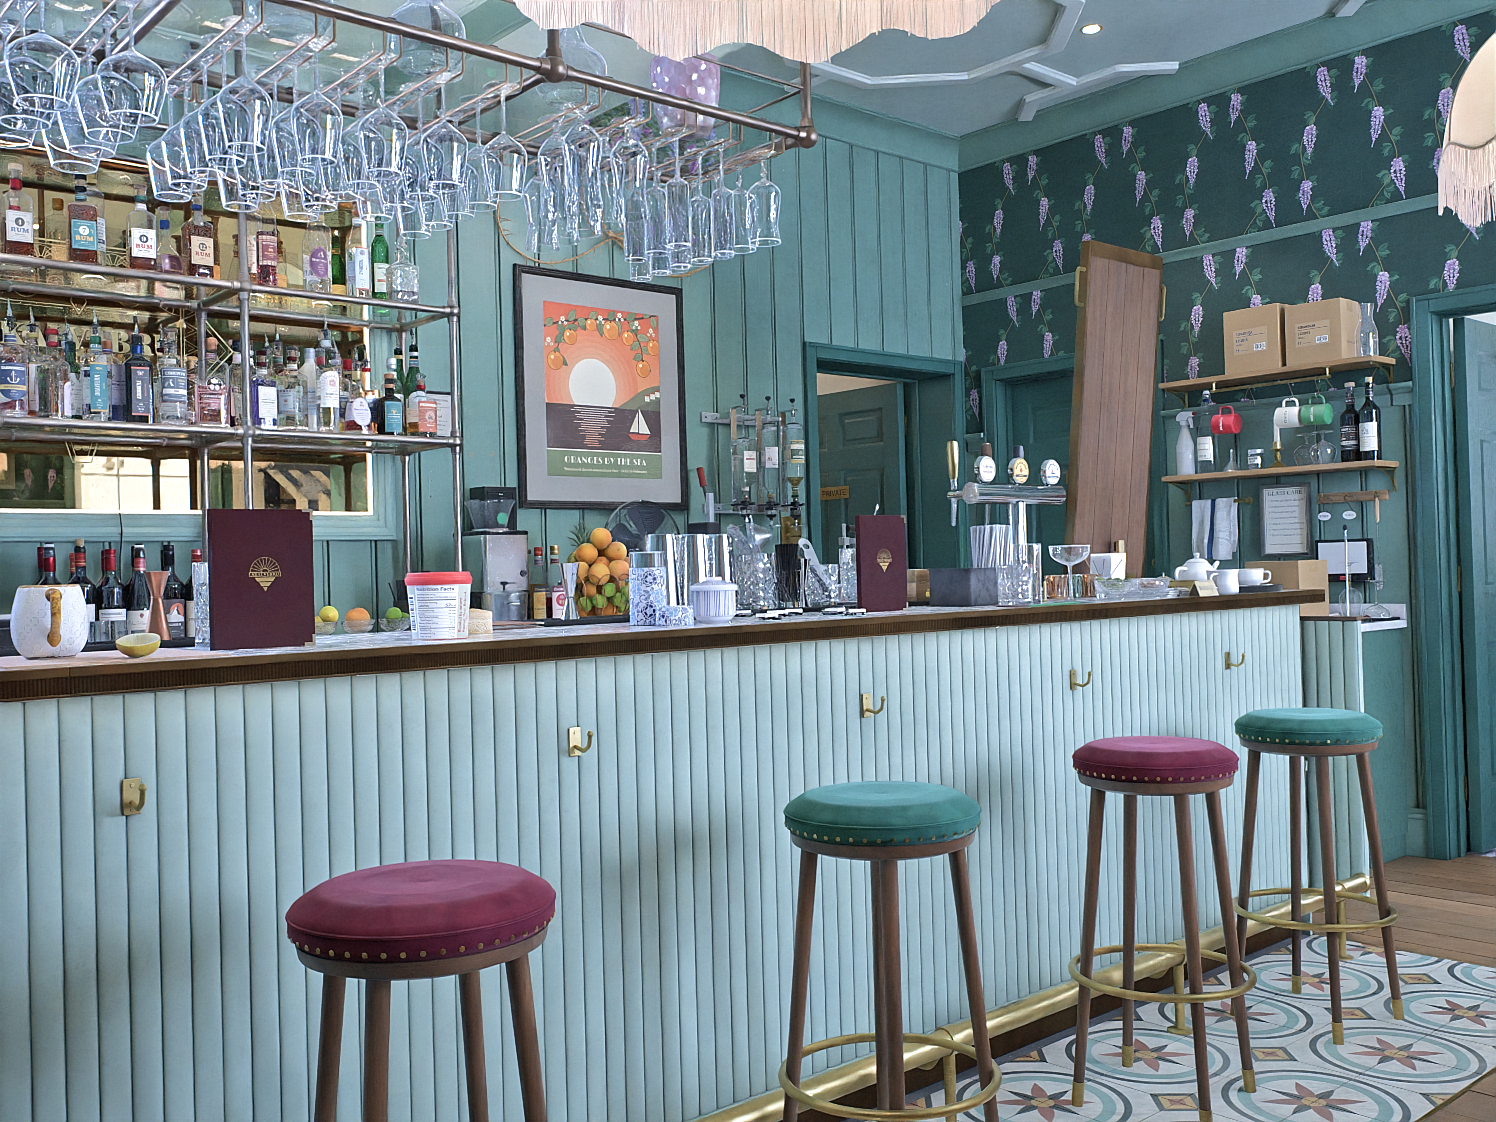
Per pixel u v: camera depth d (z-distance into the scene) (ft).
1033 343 21.255
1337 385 17.656
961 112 20.632
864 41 17.748
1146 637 11.754
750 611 9.814
